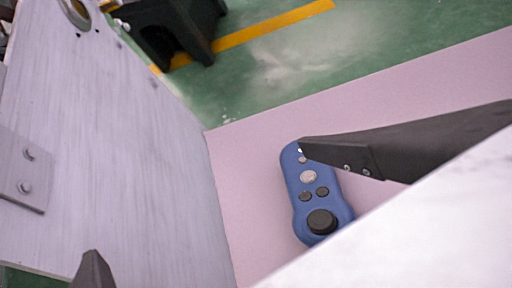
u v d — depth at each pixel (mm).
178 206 955
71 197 610
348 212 381
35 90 641
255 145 486
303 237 382
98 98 820
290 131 480
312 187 407
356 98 475
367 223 77
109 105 852
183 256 868
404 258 64
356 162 143
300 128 478
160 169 951
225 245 1135
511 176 74
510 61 436
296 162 429
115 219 692
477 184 75
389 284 60
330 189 399
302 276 70
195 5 1684
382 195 401
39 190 542
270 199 439
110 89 888
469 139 104
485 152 85
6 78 590
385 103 458
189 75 1767
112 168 754
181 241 890
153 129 1015
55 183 590
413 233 69
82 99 761
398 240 69
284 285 70
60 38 783
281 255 401
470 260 59
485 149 86
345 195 413
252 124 505
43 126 621
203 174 1223
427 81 456
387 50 1481
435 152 109
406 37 1485
